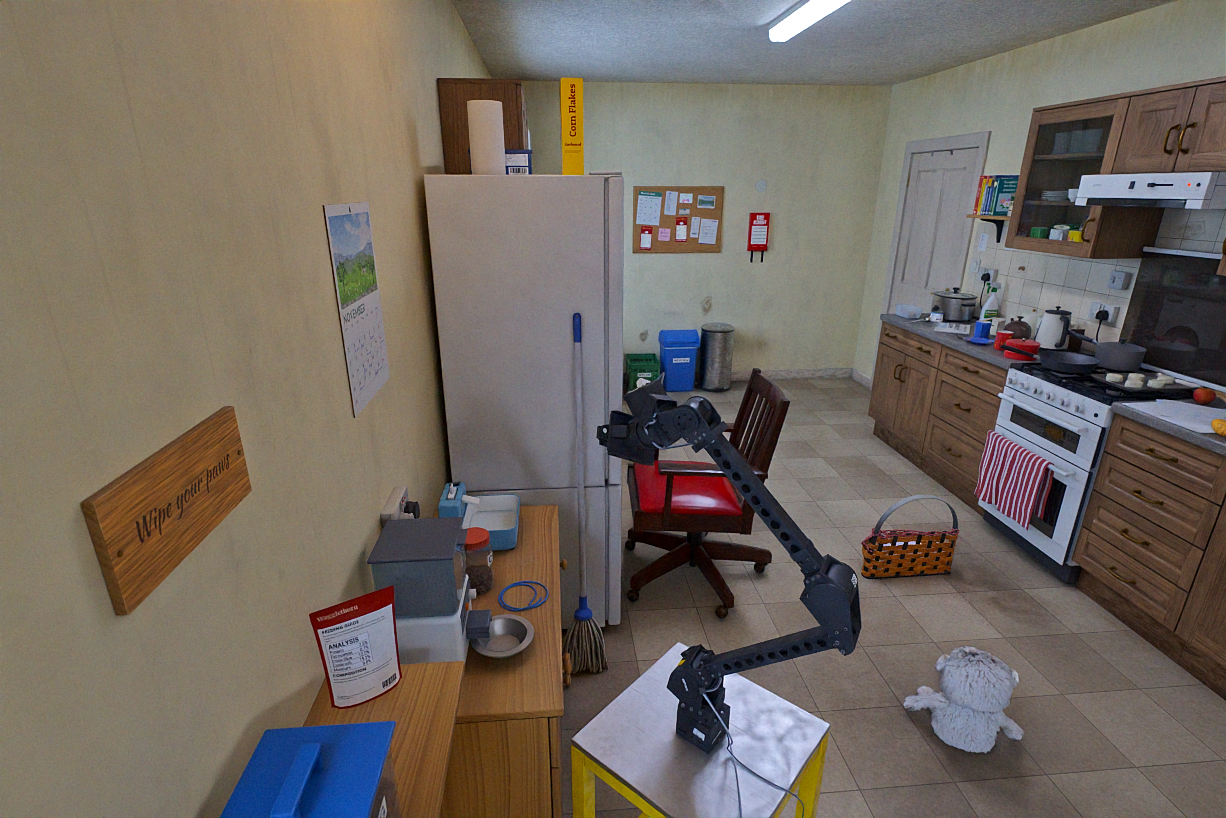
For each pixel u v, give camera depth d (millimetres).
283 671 935
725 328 5467
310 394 1069
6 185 483
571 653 2339
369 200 1454
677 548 2870
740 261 5600
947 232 4571
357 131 1378
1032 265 3747
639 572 2763
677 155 5252
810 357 5968
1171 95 2567
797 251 5614
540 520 1950
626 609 2731
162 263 673
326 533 1124
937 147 4613
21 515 487
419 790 888
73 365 544
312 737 766
